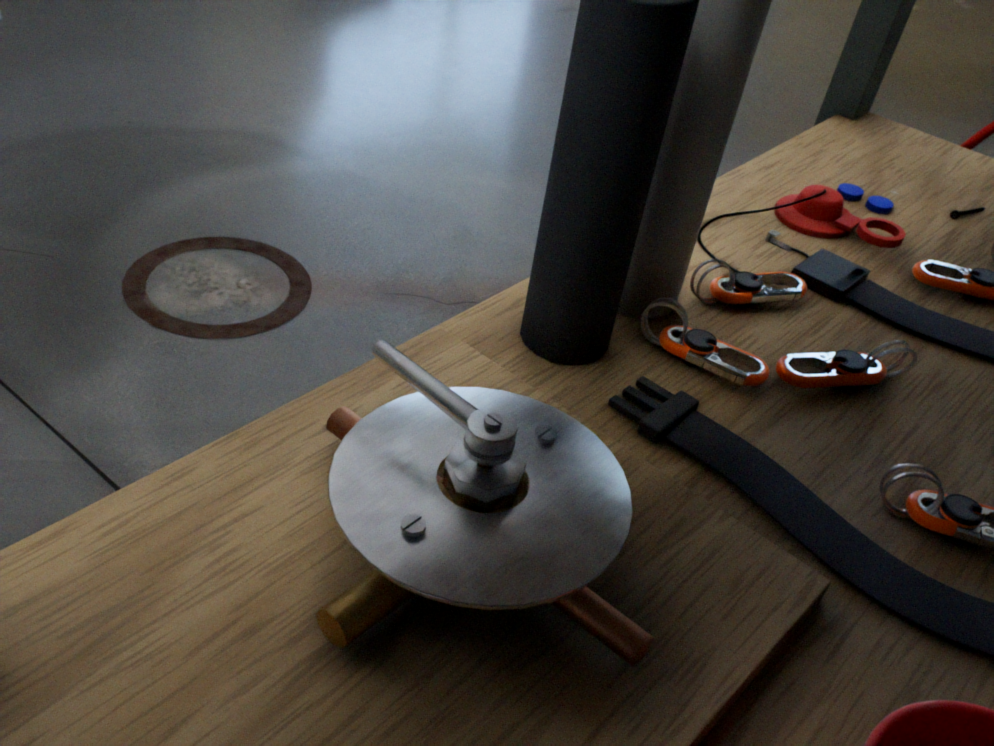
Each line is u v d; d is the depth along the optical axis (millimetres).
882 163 1012
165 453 882
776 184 949
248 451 562
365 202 1265
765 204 915
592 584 518
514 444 479
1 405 904
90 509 539
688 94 632
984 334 777
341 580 500
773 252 848
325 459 565
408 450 507
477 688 462
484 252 1209
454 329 707
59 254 1093
